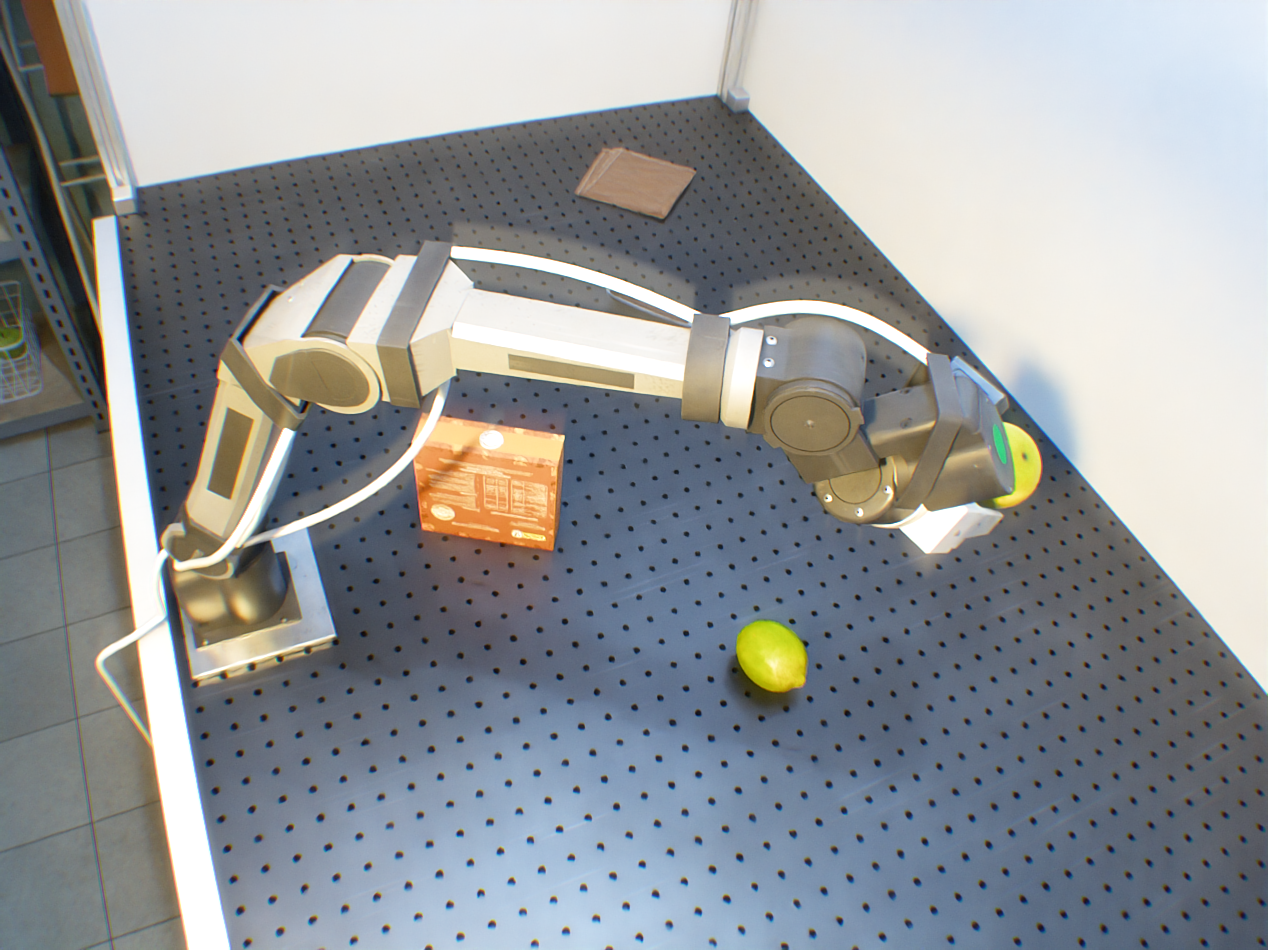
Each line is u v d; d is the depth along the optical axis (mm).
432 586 901
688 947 711
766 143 1471
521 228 1271
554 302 1180
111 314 1103
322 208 1264
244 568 783
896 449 531
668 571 937
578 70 1420
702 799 790
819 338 526
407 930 699
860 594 939
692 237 1293
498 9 1297
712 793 794
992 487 523
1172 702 887
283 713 803
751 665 834
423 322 535
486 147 1392
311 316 550
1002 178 1068
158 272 1154
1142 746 853
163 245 1188
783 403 513
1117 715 873
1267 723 878
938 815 797
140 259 1167
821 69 1326
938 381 516
